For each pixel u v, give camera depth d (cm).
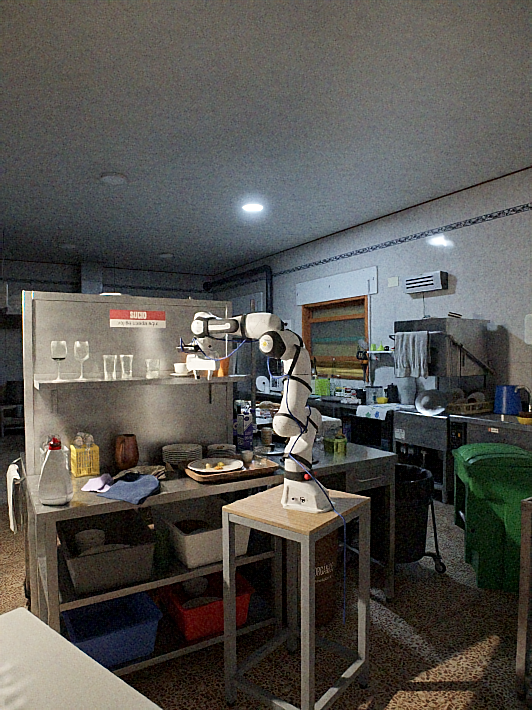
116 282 945.6
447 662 208.7
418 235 549.5
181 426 259.2
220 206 554.9
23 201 522.3
